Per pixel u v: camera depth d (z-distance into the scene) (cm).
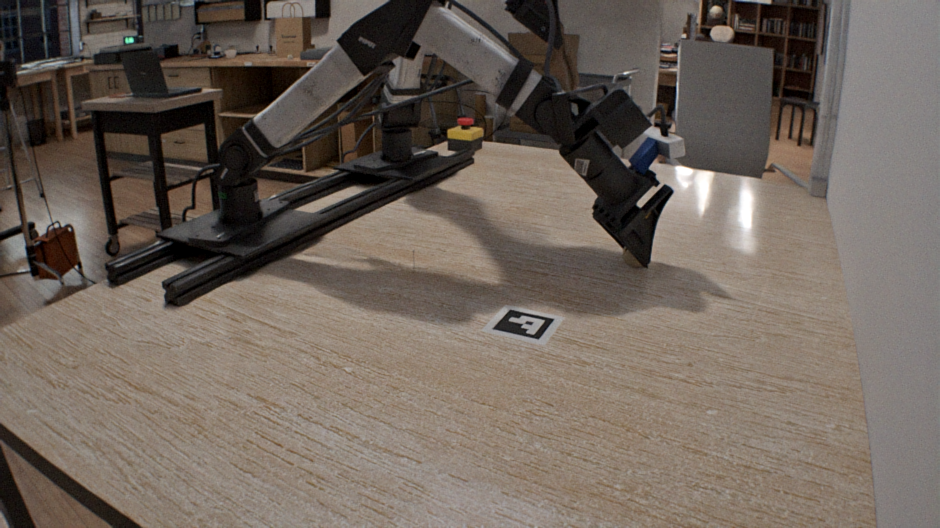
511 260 95.4
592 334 74.6
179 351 68.8
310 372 65.9
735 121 259.3
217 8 512.7
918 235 50.6
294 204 116.9
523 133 390.3
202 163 514.4
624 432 57.2
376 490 49.8
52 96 651.9
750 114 258.1
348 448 54.7
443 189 130.3
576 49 387.3
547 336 74.0
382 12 78.5
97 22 741.3
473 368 67.4
